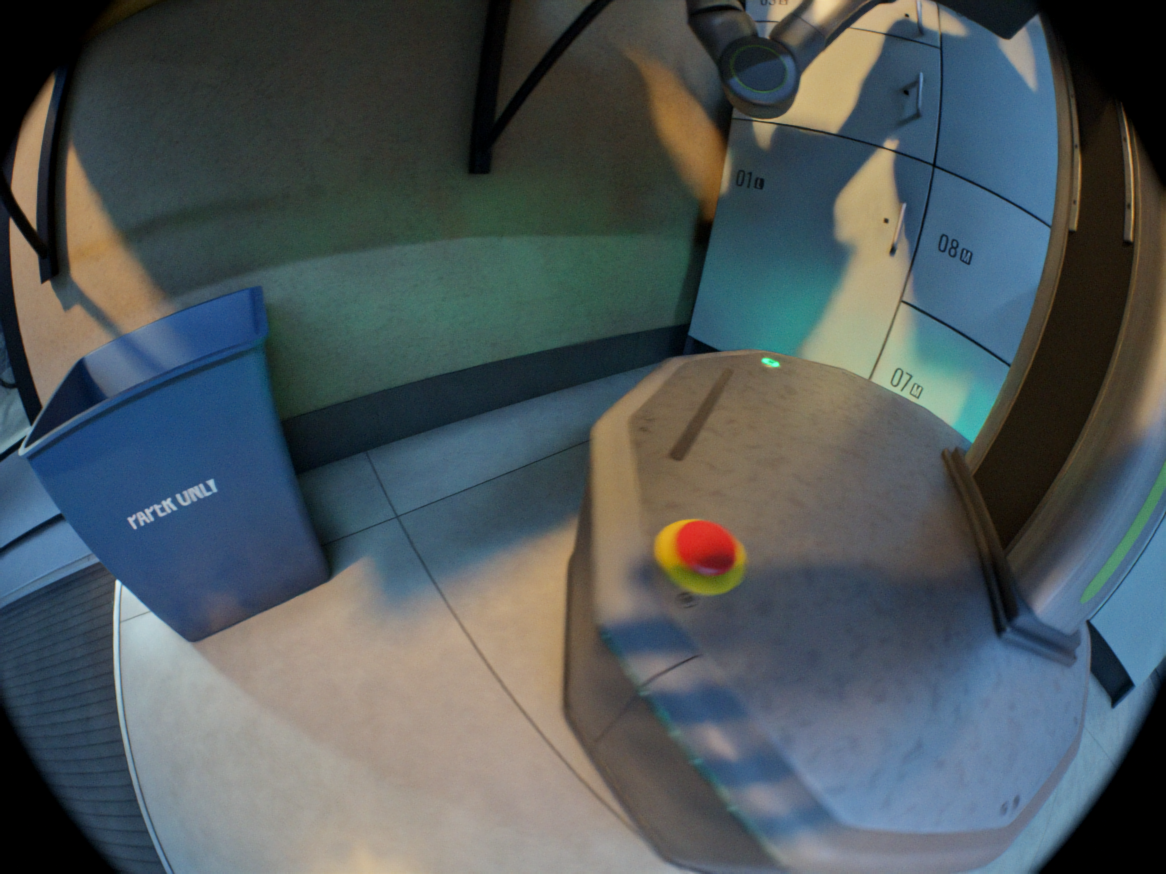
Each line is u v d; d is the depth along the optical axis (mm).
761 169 635
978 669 114
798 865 66
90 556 260
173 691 207
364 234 431
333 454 560
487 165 459
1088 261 81
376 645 349
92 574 240
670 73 545
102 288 196
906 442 319
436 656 354
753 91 312
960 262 404
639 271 802
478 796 242
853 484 250
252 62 192
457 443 650
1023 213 262
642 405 303
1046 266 144
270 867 107
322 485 522
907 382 556
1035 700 78
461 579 440
